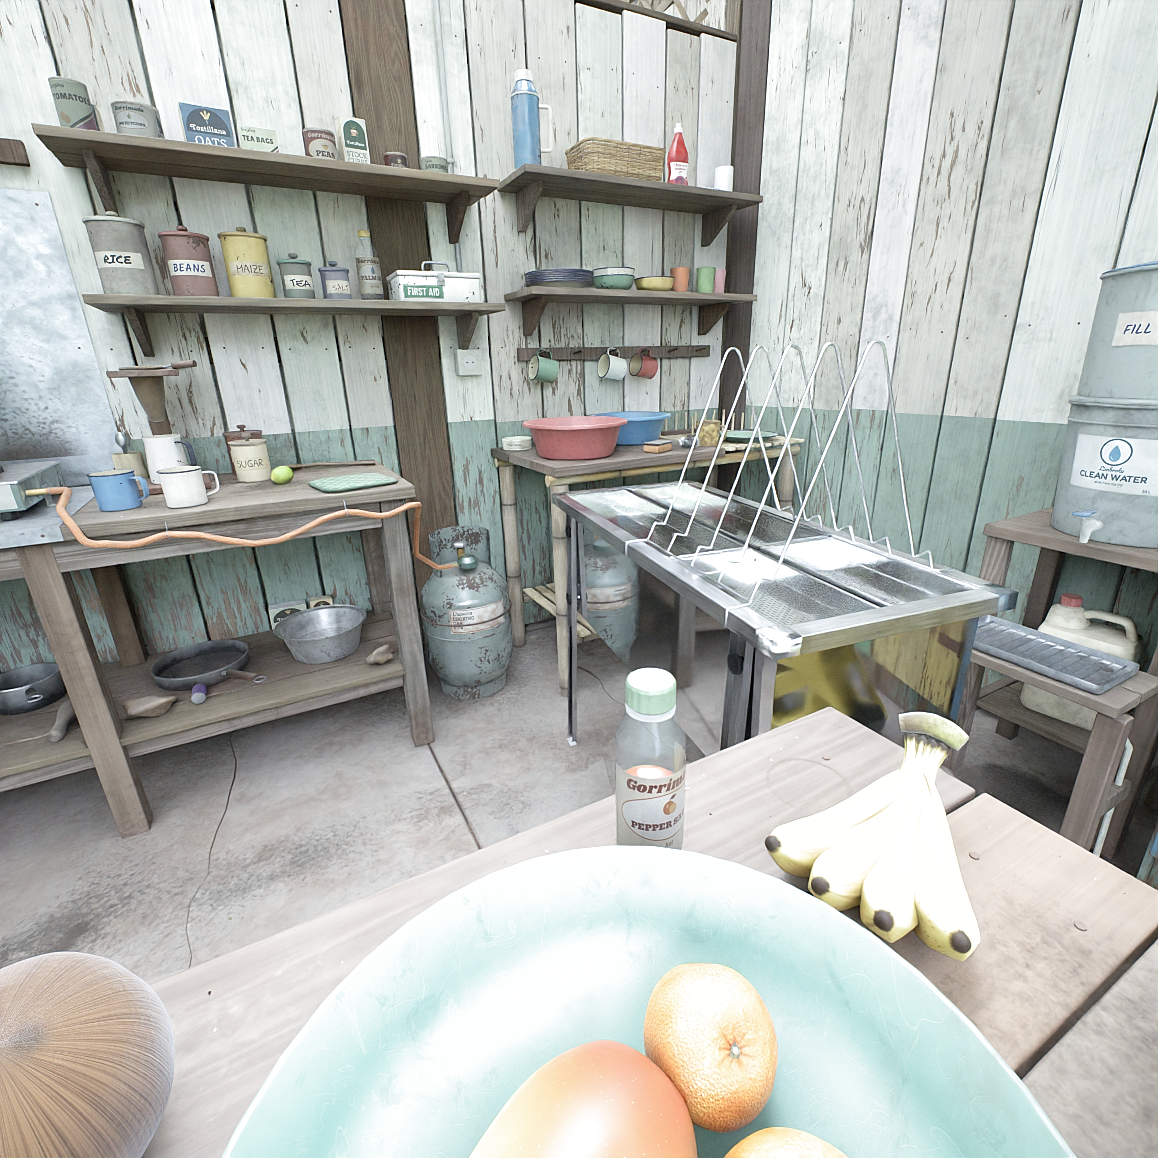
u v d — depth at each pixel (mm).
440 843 1428
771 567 1073
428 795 1589
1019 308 1574
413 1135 267
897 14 1705
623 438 2144
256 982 360
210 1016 342
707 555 1095
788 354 2263
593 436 1817
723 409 2631
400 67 1728
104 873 1368
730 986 278
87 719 1358
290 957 375
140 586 1786
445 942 307
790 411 2305
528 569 2414
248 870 1366
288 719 1952
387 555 1586
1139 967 355
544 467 1800
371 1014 276
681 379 2506
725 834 462
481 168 1906
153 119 1382
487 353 2084
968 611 856
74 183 1475
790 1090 284
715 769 536
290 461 1884
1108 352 1191
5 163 1401
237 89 1571
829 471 2197
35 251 1473
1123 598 1491
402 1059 283
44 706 1551
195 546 1364
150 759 1768
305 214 1719
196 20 1496
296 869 1365
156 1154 282
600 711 1950
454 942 310
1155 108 1325
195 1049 325
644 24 2021
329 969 367
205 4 1496
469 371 2032
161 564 1796
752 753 556
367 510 1526
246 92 1581
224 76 1594
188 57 1508
